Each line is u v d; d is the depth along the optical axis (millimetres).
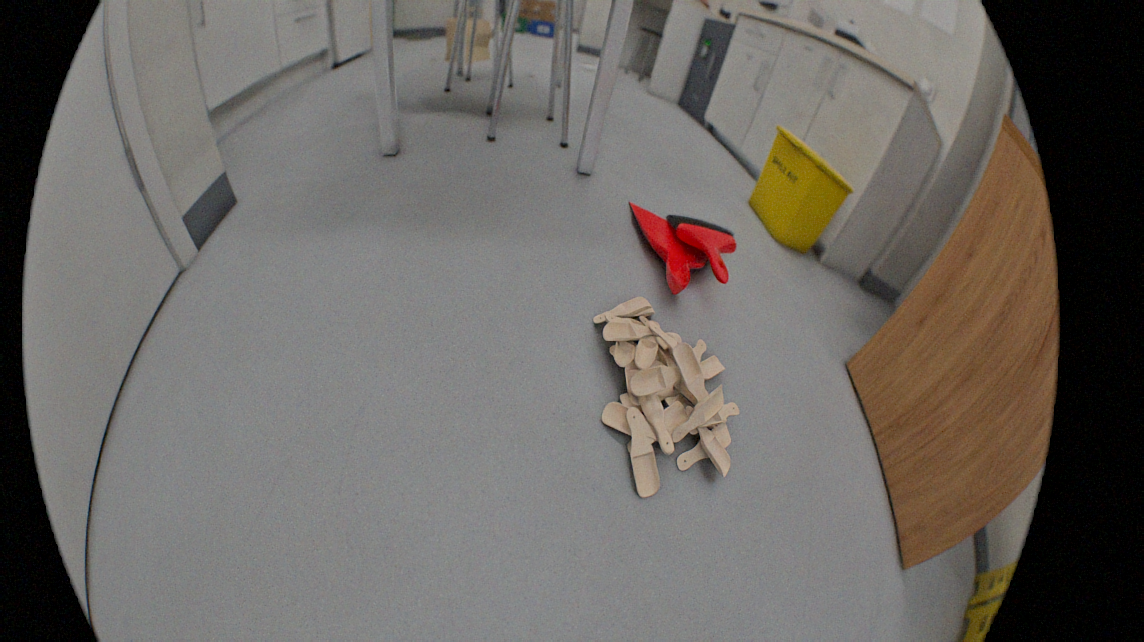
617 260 564
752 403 422
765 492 333
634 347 413
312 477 260
